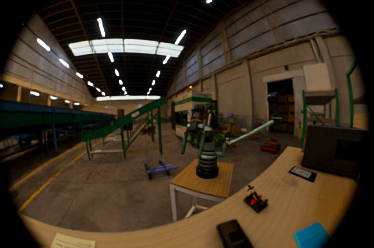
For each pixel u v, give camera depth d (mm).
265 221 172
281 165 465
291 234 82
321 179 186
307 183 226
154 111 28263
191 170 785
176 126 5985
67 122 3648
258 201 256
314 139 305
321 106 2438
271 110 6654
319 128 275
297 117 3953
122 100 24426
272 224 150
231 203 294
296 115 4008
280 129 5991
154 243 155
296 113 3999
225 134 3126
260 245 103
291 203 186
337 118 372
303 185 231
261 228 154
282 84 7051
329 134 211
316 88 652
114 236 147
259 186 349
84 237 99
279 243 80
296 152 576
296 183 267
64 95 9462
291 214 144
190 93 4273
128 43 10982
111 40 9420
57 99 10183
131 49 12335
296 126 4037
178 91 19423
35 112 1298
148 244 149
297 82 3634
